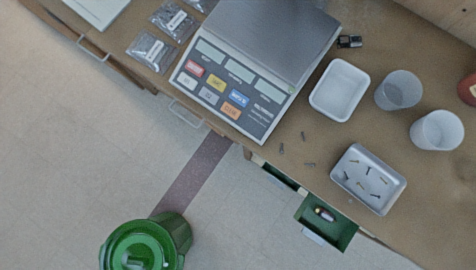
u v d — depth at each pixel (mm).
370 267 1369
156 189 1441
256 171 1452
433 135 556
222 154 1468
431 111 567
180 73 545
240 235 1399
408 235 527
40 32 1595
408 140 557
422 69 582
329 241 702
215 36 518
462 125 561
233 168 1455
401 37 594
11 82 1546
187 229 1322
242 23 513
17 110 1519
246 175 1449
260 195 1431
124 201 1432
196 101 575
